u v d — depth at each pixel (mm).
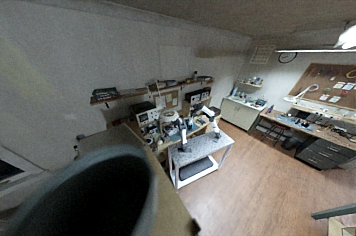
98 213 335
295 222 1377
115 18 926
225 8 917
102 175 326
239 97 3116
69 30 806
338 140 1678
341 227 1209
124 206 353
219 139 1475
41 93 879
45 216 204
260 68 2552
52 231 208
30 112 894
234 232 1297
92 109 1171
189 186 1745
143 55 1216
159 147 1393
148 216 221
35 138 998
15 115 852
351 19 1186
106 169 328
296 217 1419
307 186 1753
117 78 1170
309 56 1907
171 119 919
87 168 282
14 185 1040
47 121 990
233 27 1571
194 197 1612
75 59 901
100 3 807
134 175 397
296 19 1196
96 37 912
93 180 306
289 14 1047
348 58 1619
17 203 1180
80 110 1107
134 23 1023
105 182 344
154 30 1157
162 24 1169
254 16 1108
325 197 1619
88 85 1044
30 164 1058
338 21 1260
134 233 153
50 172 1230
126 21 980
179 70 1642
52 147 1118
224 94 3099
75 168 259
